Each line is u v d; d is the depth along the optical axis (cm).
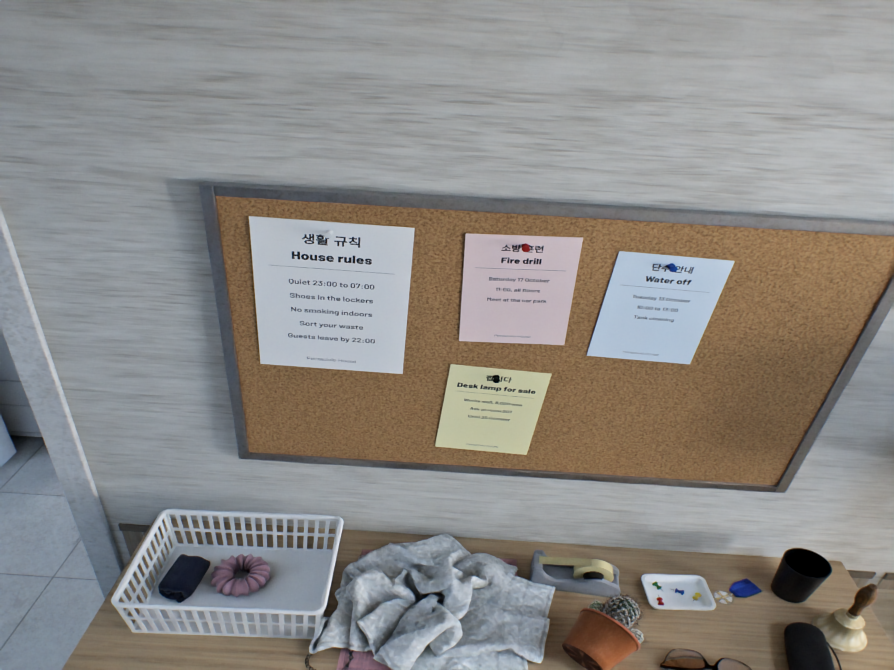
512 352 105.1
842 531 128.6
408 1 77.5
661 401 109.6
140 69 83.3
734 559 132.7
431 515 131.1
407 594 116.4
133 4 79.0
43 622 209.6
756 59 79.5
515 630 113.7
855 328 99.6
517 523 131.4
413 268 96.9
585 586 121.7
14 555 232.6
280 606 117.2
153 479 128.4
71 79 84.4
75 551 235.5
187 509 124.1
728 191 89.4
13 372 266.5
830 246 92.0
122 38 81.3
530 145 86.9
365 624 109.5
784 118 83.4
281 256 96.5
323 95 84.2
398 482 125.9
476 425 114.3
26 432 286.5
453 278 97.6
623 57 80.1
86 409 118.2
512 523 131.4
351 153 88.5
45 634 206.0
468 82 82.5
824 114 82.9
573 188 90.1
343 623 112.2
